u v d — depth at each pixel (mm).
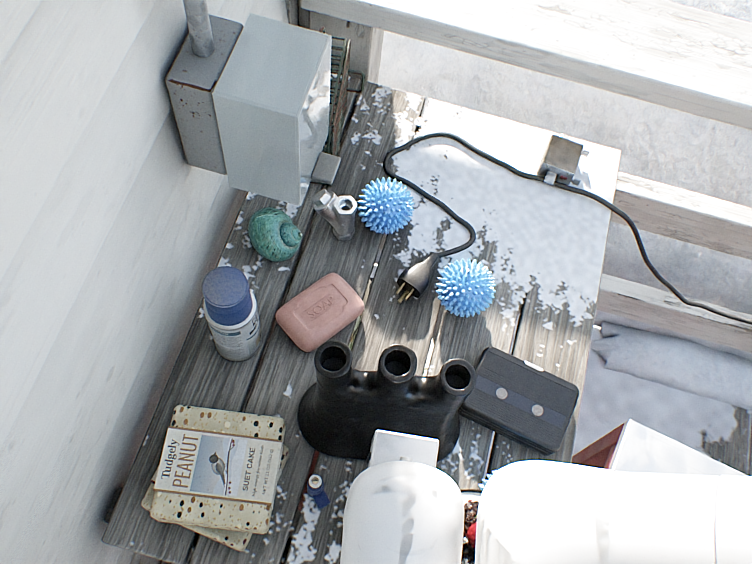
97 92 511
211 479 721
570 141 971
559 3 921
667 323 1502
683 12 933
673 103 904
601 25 912
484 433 829
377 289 891
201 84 609
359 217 930
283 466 785
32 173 461
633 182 1174
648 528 372
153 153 657
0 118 421
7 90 422
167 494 712
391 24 912
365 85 1018
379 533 441
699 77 890
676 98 896
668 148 1440
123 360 721
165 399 814
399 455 573
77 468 681
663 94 895
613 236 1553
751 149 1408
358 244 914
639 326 1715
